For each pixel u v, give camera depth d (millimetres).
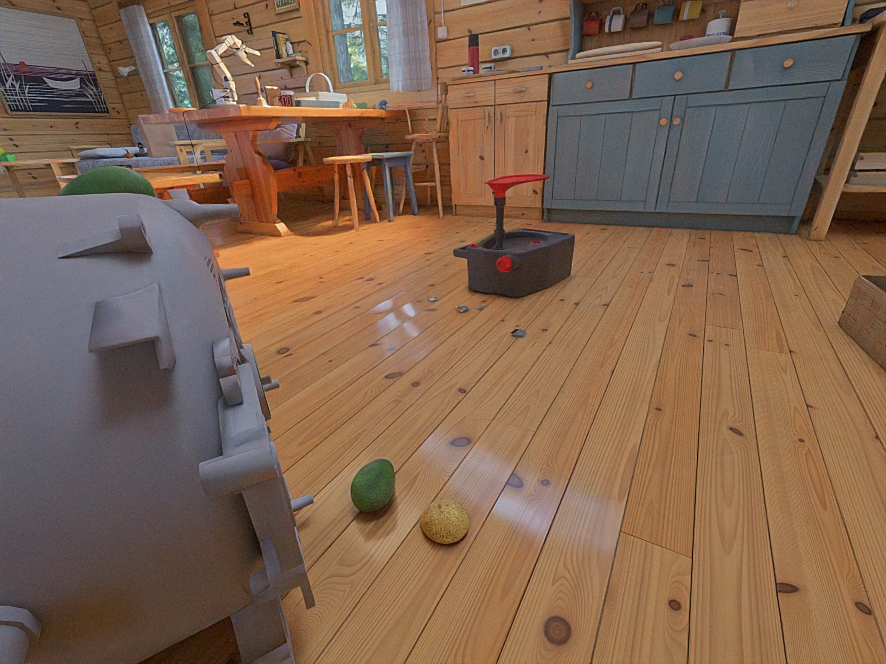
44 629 300
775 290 1484
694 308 1379
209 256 438
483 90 2671
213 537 342
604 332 1254
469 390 1008
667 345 1162
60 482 286
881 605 533
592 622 527
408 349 1217
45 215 360
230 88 2288
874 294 1070
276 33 3621
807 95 1908
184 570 339
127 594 322
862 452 767
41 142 4703
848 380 971
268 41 3818
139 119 3905
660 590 559
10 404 280
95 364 302
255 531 381
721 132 2108
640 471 748
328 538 655
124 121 5308
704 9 2292
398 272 1909
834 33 1796
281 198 4343
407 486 743
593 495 705
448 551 624
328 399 1003
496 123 2711
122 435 301
